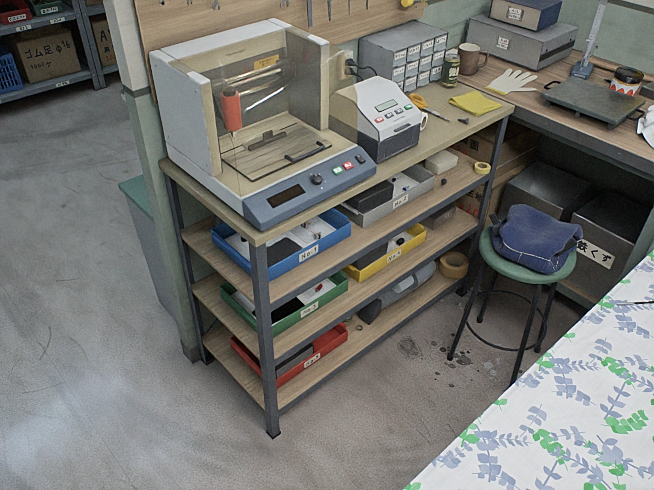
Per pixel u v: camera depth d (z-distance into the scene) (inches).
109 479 69.39
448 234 82.31
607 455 40.63
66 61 144.62
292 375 74.48
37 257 99.90
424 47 72.85
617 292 53.23
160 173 62.71
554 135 72.07
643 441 41.51
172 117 55.70
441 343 86.39
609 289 82.50
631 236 86.59
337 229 65.19
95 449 72.37
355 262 74.76
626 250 77.83
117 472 70.08
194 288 73.18
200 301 77.44
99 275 96.65
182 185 59.19
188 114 52.71
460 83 77.43
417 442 73.76
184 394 78.82
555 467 39.87
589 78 79.26
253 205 51.92
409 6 75.12
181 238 67.36
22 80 143.29
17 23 131.92
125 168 121.91
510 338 87.34
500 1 82.17
